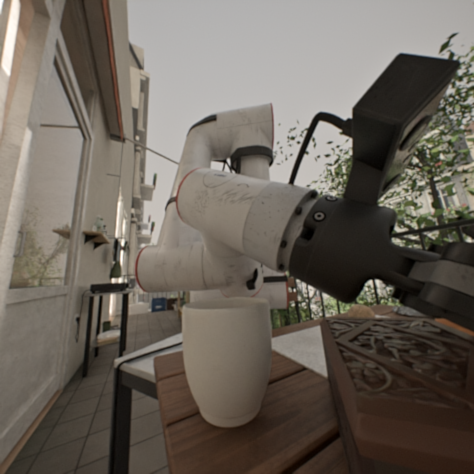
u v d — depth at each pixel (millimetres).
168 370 238
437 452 55
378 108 84
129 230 7522
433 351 106
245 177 170
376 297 981
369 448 61
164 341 528
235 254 207
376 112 84
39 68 916
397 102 80
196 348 146
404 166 137
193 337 149
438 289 63
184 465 116
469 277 58
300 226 127
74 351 1649
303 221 127
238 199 152
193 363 147
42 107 1002
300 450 122
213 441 132
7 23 838
